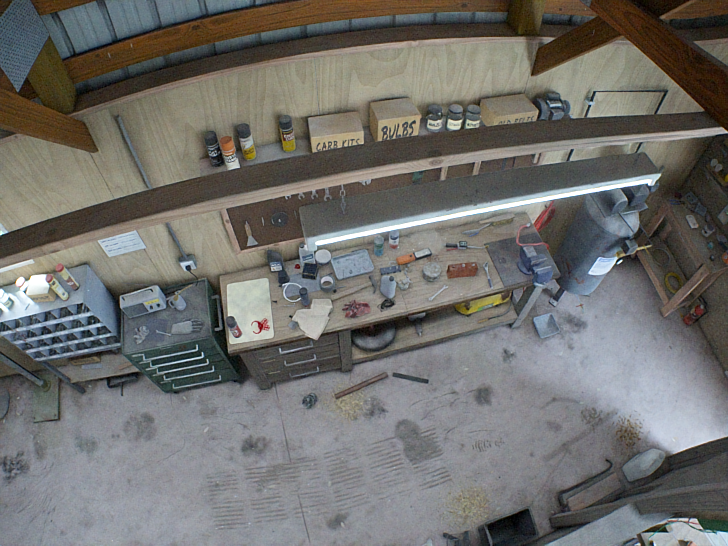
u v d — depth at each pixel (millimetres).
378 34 2037
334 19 1976
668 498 1625
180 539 2920
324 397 3598
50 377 3591
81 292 2542
